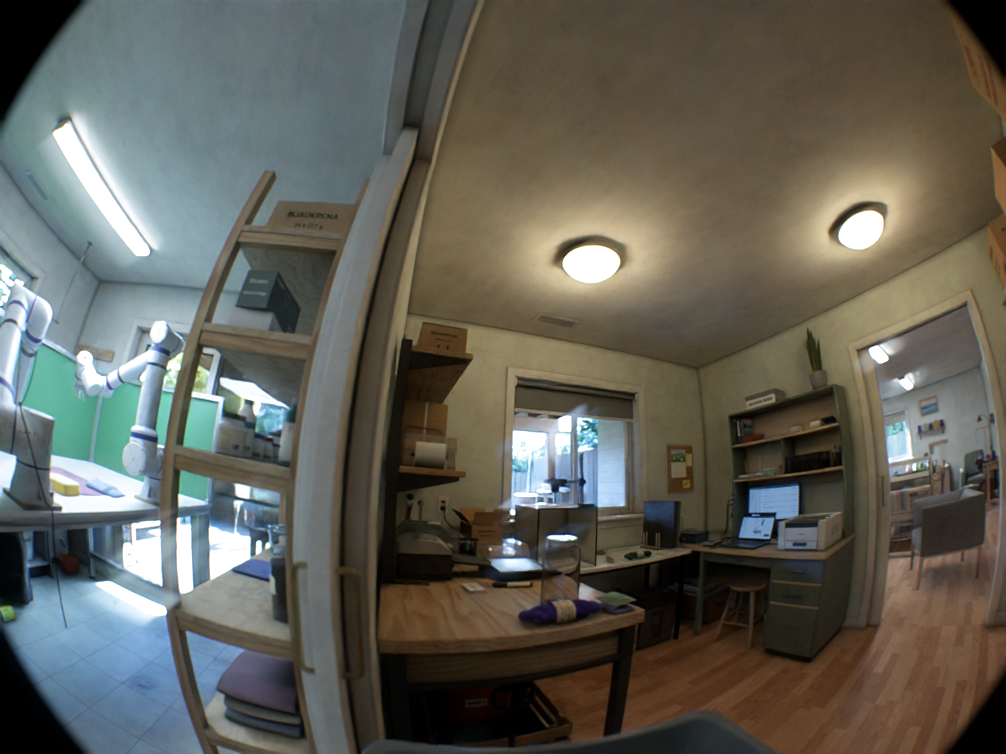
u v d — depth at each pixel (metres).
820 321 1.995
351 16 0.545
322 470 0.433
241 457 0.656
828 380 1.901
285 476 0.561
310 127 0.923
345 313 0.506
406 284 1.260
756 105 0.748
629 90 0.829
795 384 2.199
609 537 2.485
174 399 0.497
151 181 0.868
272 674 0.510
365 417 0.568
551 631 0.669
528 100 0.910
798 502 1.902
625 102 0.878
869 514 1.362
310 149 1.024
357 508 0.520
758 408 2.321
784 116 0.743
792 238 1.344
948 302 0.915
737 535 2.310
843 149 0.750
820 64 0.483
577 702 1.269
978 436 2.128
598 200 1.358
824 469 1.666
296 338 0.640
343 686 0.369
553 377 2.690
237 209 1.249
